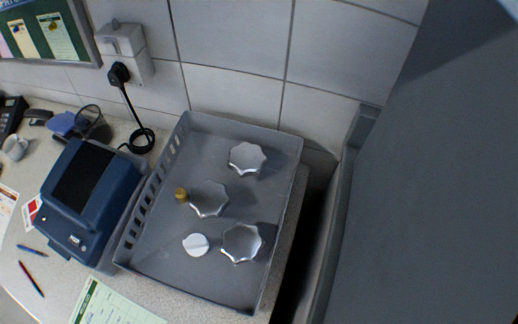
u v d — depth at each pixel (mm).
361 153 442
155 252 485
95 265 425
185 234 506
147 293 502
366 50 367
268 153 600
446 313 103
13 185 621
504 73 95
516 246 68
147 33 460
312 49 401
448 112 168
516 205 76
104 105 720
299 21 366
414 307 140
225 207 499
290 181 561
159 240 498
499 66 100
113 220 462
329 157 618
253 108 560
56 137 693
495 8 95
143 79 509
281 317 741
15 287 462
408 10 286
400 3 283
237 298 444
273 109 545
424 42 227
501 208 88
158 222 517
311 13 348
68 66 607
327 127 539
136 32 434
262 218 524
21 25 473
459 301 96
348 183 472
